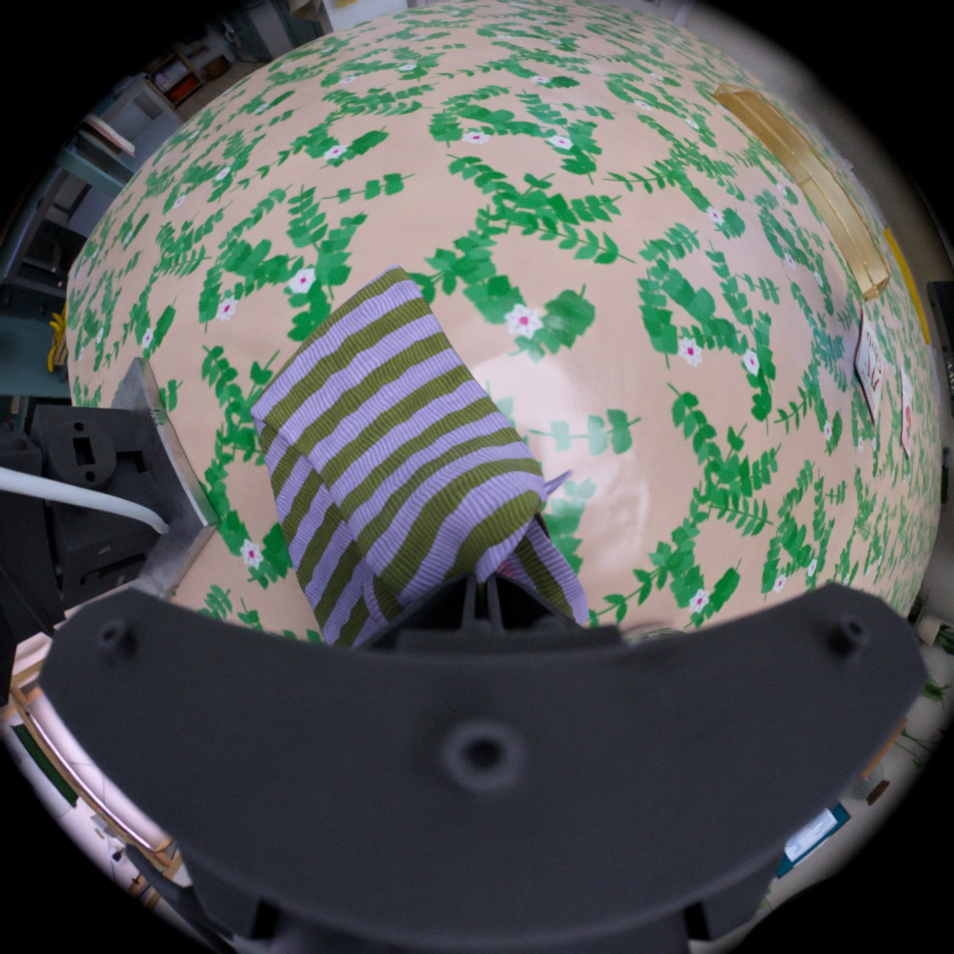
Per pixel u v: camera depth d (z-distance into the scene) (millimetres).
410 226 109
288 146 96
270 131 91
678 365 117
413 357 112
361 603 126
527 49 77
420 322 108
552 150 101
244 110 81
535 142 100
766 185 93
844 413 118
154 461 108
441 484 89
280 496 121
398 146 100
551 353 117
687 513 125
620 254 110
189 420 118
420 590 89
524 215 108
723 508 125
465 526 83
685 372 117
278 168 99
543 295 114
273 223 106
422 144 100
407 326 107
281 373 102
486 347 117
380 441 112
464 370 115
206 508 118
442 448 105
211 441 120
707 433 121
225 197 100
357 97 90
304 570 125
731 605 132
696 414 120
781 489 124
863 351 106
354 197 105
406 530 89
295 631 132
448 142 100
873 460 122
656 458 122
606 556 127
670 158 98
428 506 87
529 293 114
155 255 102
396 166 103
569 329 115
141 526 92
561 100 92
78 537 54
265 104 82
